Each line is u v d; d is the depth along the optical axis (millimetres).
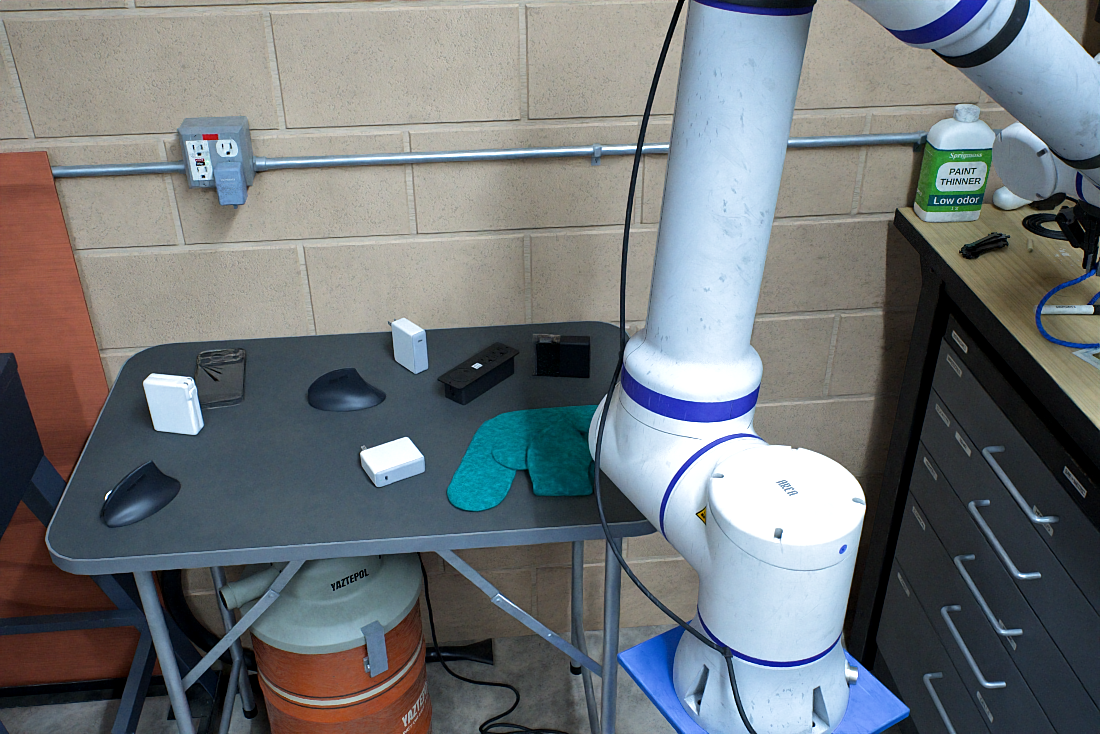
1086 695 1475
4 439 1654
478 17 1722
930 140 1837
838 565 1052
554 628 2476
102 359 1983
